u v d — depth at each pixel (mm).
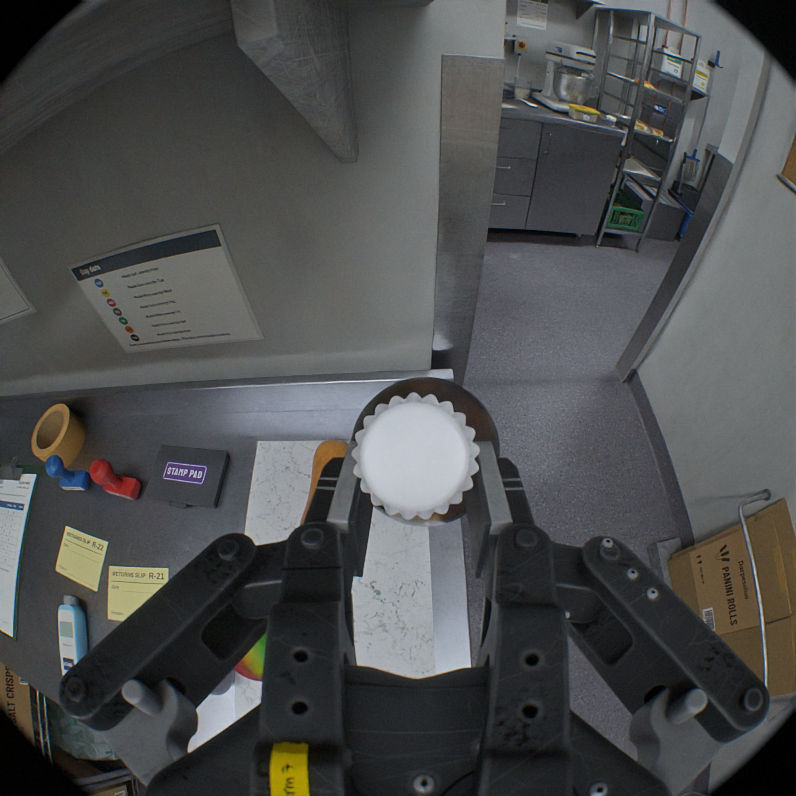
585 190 1886
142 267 320
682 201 2271
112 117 185
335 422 486
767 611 576
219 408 488
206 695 57
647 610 53
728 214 792
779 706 366
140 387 456
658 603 53
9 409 480
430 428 89
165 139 218
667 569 1063
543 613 53
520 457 1416
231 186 267
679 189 2202
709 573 862
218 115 212
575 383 1611
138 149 218
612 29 1255
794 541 563
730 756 430
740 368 860
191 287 351
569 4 1298
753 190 646
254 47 62
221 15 78
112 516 404
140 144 215
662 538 1168
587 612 68
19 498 400
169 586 61
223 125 220
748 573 700
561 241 2306
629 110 1909
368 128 237
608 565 65
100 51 51
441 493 87
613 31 1392
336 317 405
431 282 369
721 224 839
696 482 1085
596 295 1972
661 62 1385
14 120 64
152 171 239
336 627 52
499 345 1752
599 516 1252
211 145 232
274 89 202
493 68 192
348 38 170
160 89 180
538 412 1530
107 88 162
